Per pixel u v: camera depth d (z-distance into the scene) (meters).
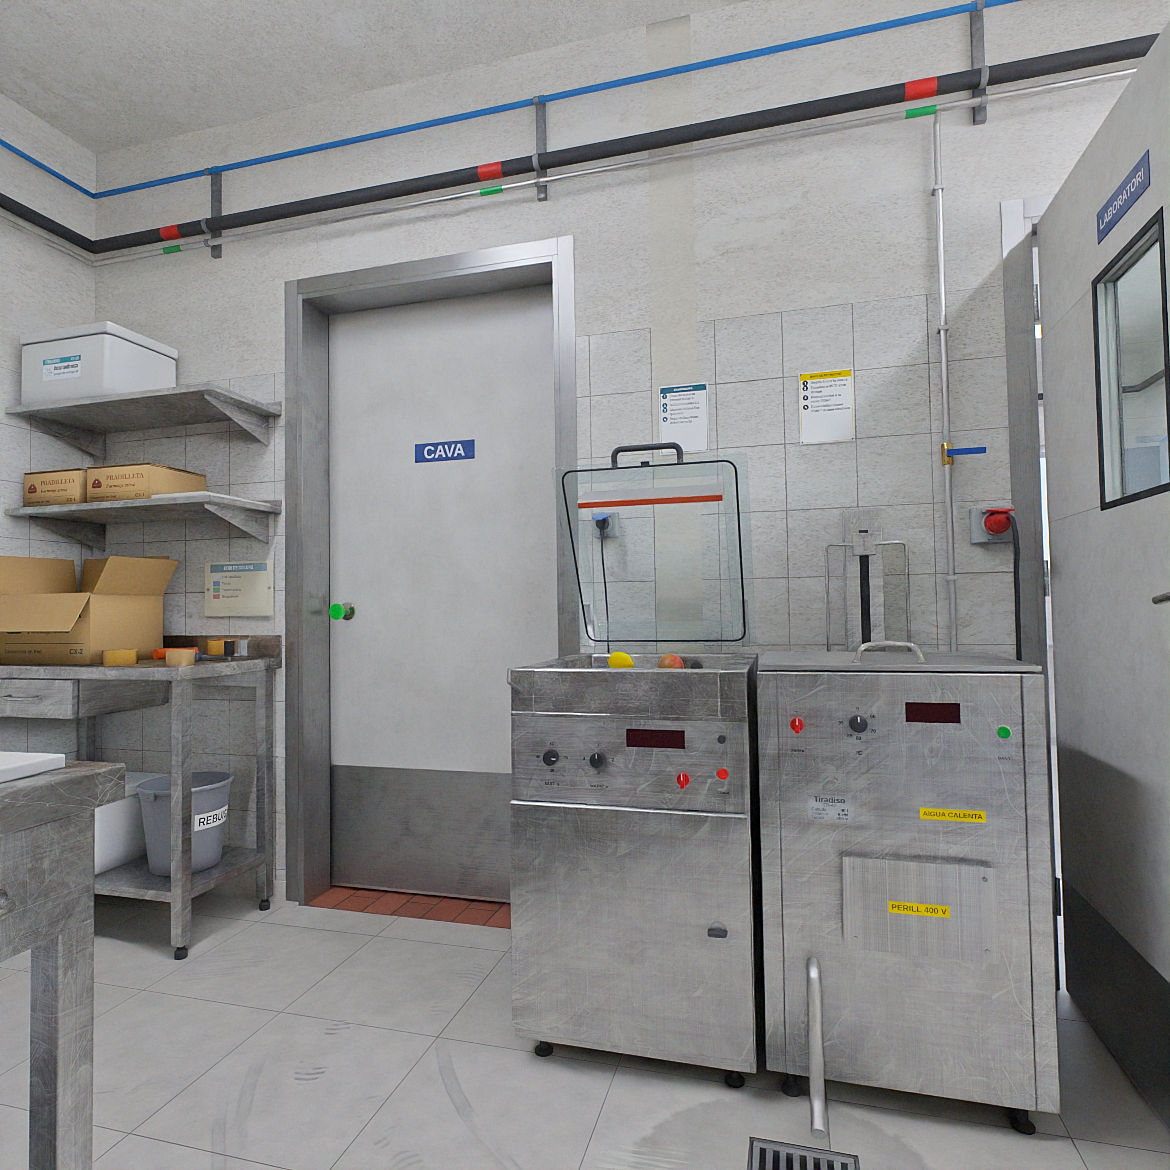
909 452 2.072
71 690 2.310
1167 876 1.378
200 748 2.707
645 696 1.601
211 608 2.692
